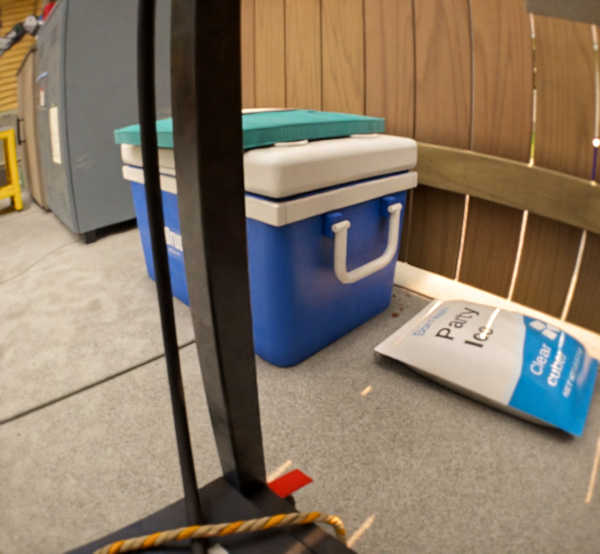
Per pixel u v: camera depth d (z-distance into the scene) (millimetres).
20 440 474
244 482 305
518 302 783
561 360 520
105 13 1006
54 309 863
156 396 615
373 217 715
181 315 856
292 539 264
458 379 585
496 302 880
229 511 289
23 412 536
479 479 439
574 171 610
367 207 692
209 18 172
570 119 581
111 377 658
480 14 631
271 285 621
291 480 389
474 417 553
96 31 1014
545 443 472
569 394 476
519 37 593
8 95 4036
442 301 829
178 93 195
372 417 576
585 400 496
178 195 223
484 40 652
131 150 849
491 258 810
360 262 731
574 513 337
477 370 565
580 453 432
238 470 295
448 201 850
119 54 1107
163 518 275
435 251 913
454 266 885
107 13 1011
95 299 915
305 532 277
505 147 710
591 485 369
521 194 680
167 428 550
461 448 498
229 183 215
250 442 293
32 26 1446
